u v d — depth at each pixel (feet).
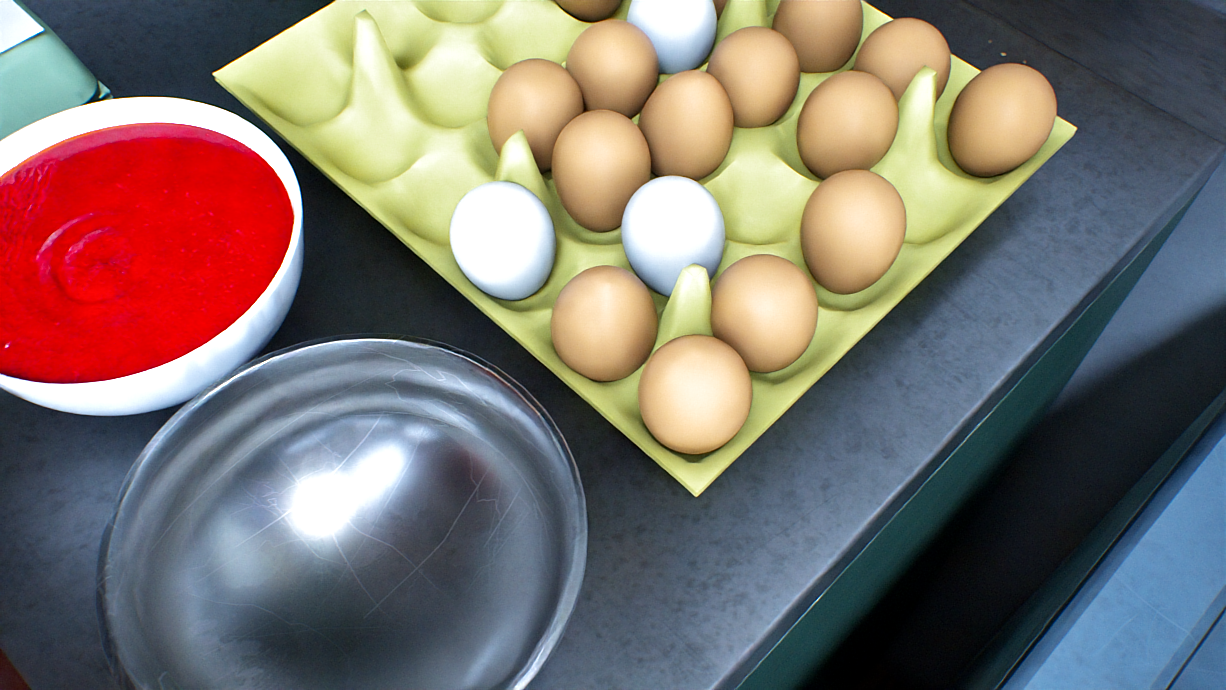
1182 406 2.234
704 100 1.541
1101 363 2.321
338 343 1.288
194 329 1.340
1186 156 1.741
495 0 1.871
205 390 1.255
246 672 1.242
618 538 1.391
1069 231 1.659
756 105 1.612
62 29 1.877
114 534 1.160
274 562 1.336
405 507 1.386
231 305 1.359
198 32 1.877
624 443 1.463
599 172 1.495
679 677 1.298
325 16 1.766
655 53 1.632
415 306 1.579
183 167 1.478
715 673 1.301
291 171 1.432
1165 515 1.378
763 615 1.338
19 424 1.473
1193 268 2.008
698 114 1.544
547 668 1.302
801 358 1.500
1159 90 1.771
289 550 1.349
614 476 1.437
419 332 1.555
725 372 1.296
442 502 1.375
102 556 1.148
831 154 1.571
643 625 1.331
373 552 1.365
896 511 1.510
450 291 1.594
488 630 1.282
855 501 1.420
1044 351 1.644
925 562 2.660
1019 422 2.129
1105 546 1.560
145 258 1.395
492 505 1.347
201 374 1.325
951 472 1.745
